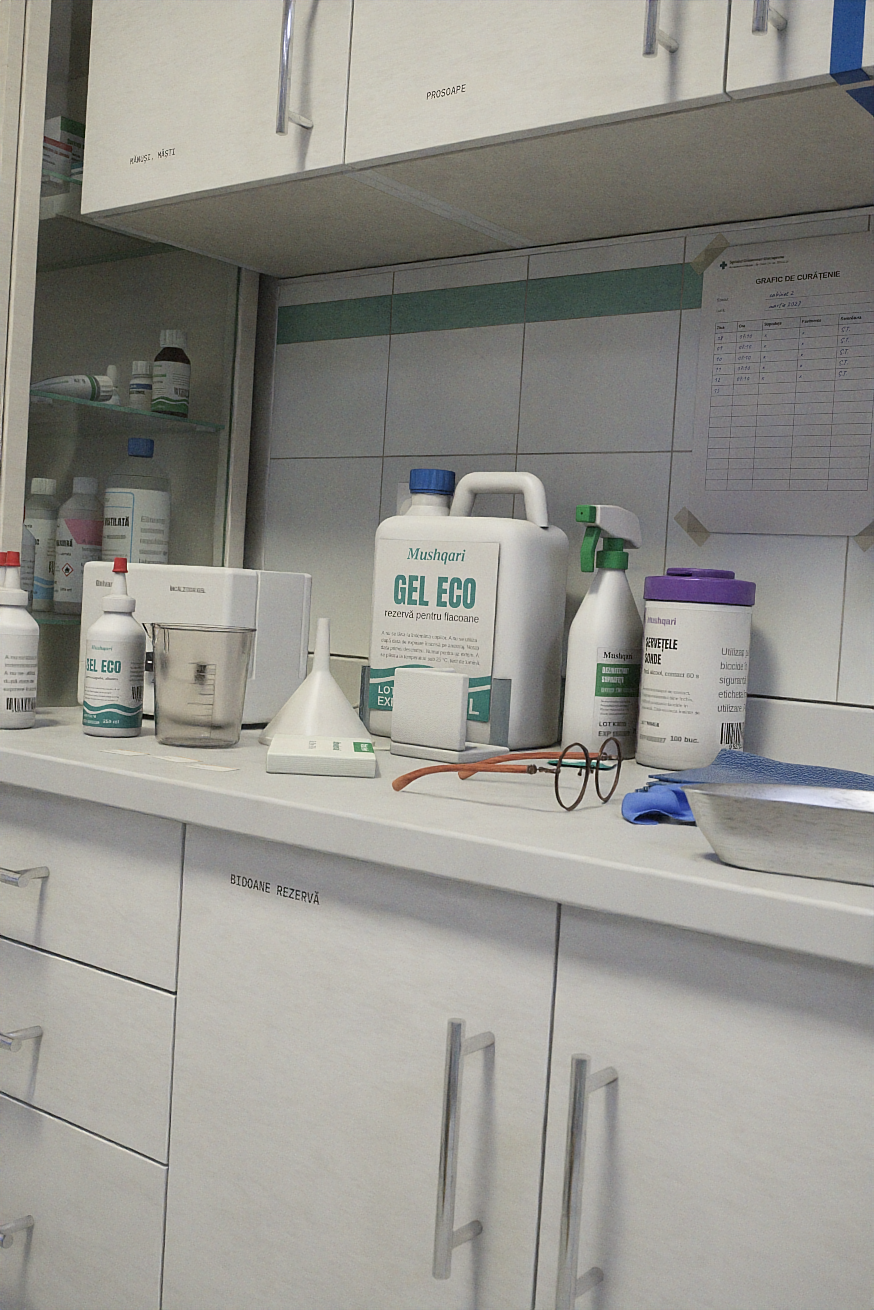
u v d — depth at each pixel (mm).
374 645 1480
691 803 843
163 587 1489
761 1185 797
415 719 1303
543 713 1452
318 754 1142
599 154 1249
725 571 1337
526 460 1588
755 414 1415
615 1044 856
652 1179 840
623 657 1386
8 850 1232
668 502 1478
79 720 1463
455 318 1650
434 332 1670
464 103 1242
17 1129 1222
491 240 1572
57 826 1190
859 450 1349
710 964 818
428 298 1675
